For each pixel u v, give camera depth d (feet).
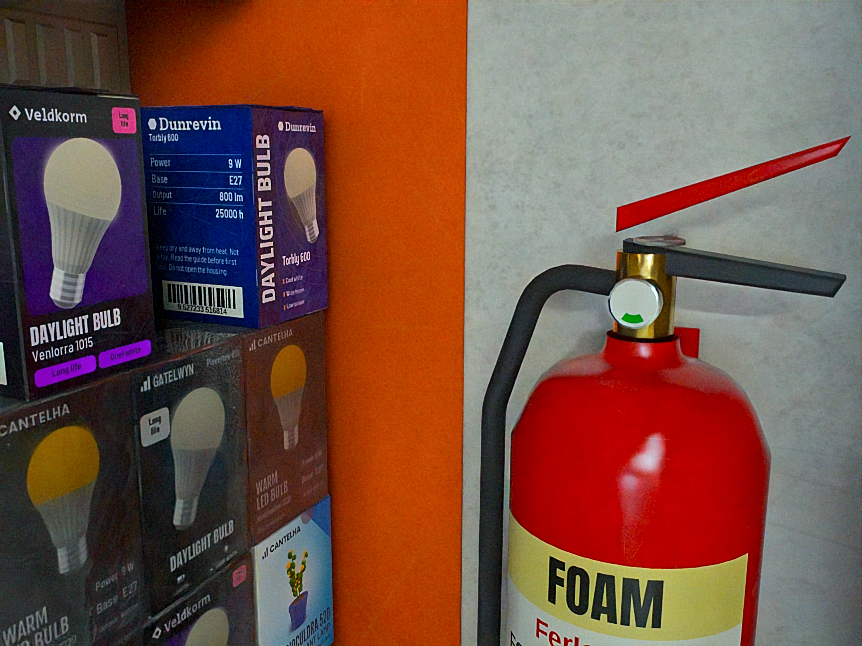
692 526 1.346
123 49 2.288
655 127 1.751
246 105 1.747
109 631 1.507
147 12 2.255
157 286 1.945
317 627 2.200
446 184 1.970
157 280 1.941
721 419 1.378
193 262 1.886
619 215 1.463
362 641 2.333
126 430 1.502
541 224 1.897
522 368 1.983
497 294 1.976
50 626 1.383
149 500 1.573
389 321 2.105
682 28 1.694
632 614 1.380
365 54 1.998
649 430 1.352
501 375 1.620
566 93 1.819
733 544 1.383
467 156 1.944
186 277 1.903
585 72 1.793
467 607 2.174
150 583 1.595
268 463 1.919
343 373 2.195
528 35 1.831
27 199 1.271
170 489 1.623
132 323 1.491
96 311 1.414
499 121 1.896
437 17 1.903
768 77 1.642
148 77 2.294
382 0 1.954
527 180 1.893
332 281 2.157
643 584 1.365
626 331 1.483
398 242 2.053
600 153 1.811
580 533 1.392
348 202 2.093
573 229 1.867
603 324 1.878
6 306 1.283
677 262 1.437
